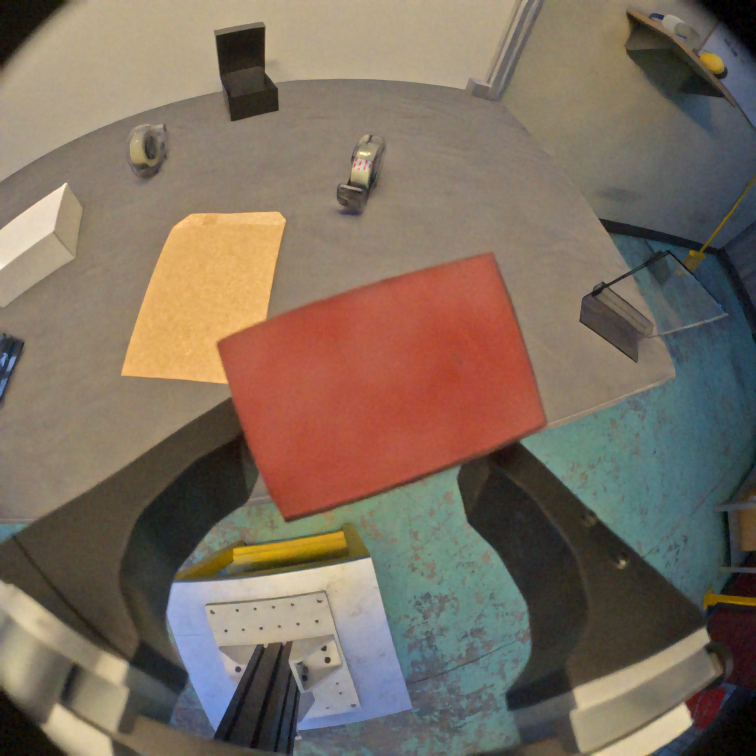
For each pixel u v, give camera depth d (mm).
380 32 382
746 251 1674
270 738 157
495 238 357
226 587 396
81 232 280
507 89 718
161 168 330
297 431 73
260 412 72
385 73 477
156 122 371
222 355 71
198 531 69
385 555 872
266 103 379
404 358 75
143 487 54
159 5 199
